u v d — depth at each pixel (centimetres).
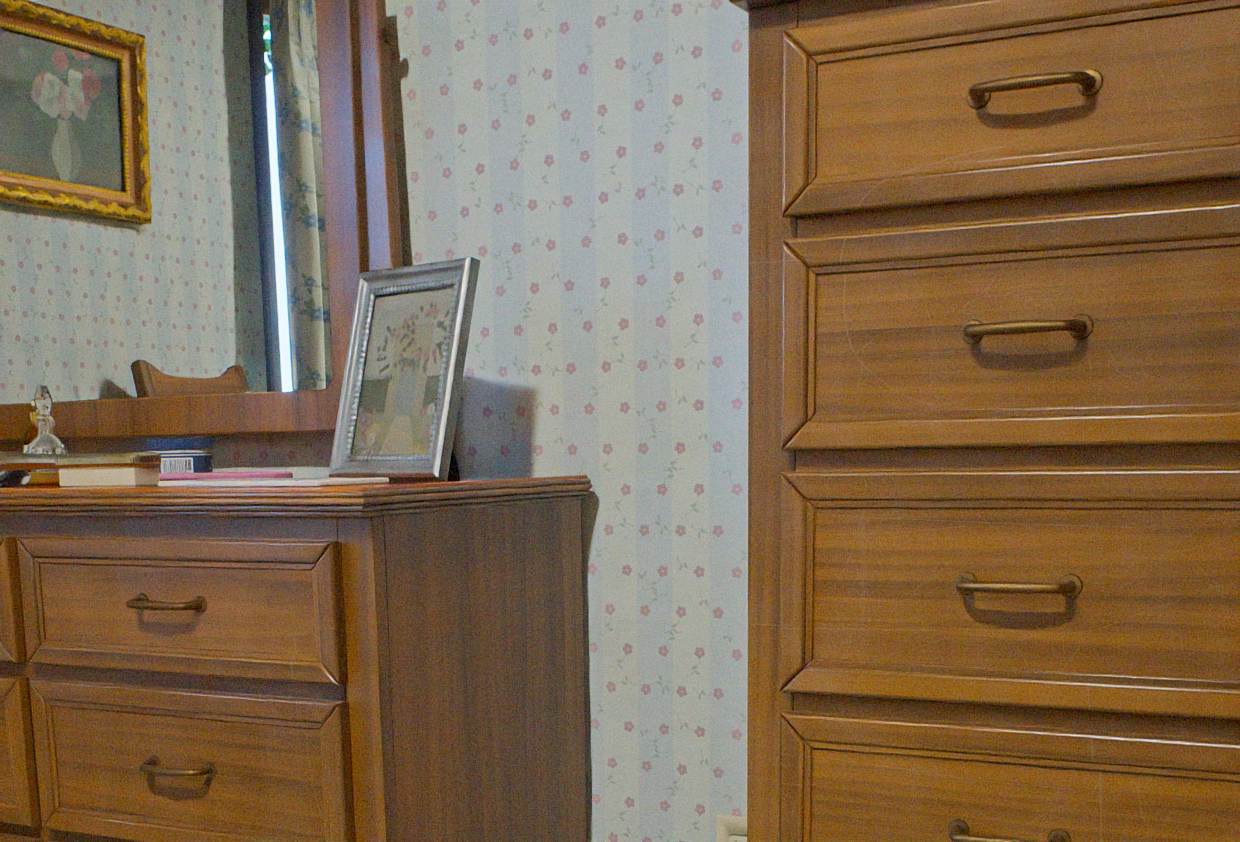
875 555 130.6
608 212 188.4
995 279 121.9
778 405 133.8
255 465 221.4
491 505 174.7
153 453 181.8
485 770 179.3
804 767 136.8
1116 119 115.6
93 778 180.3
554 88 188.9
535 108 190.6
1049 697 125.1
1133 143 115.4
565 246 192.0
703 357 185.8
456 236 199.1
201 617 167.9
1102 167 116.1
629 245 187.8
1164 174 114.2
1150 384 117.8
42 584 178.6
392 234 196.2
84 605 176.0
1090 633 123.2
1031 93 118.2
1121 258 117.2
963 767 130.2
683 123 181.8
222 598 166.0
